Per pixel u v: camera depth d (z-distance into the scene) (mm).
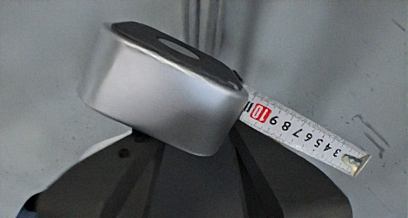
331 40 210
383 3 141
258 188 77
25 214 758
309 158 359
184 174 372
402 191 225
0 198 281
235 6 278
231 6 281
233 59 360
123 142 93
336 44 205
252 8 252
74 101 270
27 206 1049
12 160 233
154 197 355
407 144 195
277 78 313
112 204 64
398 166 214
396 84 177
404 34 140
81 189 63
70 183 64
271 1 212
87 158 79
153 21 265
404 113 183
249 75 320
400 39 145
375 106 209
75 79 238
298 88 298
